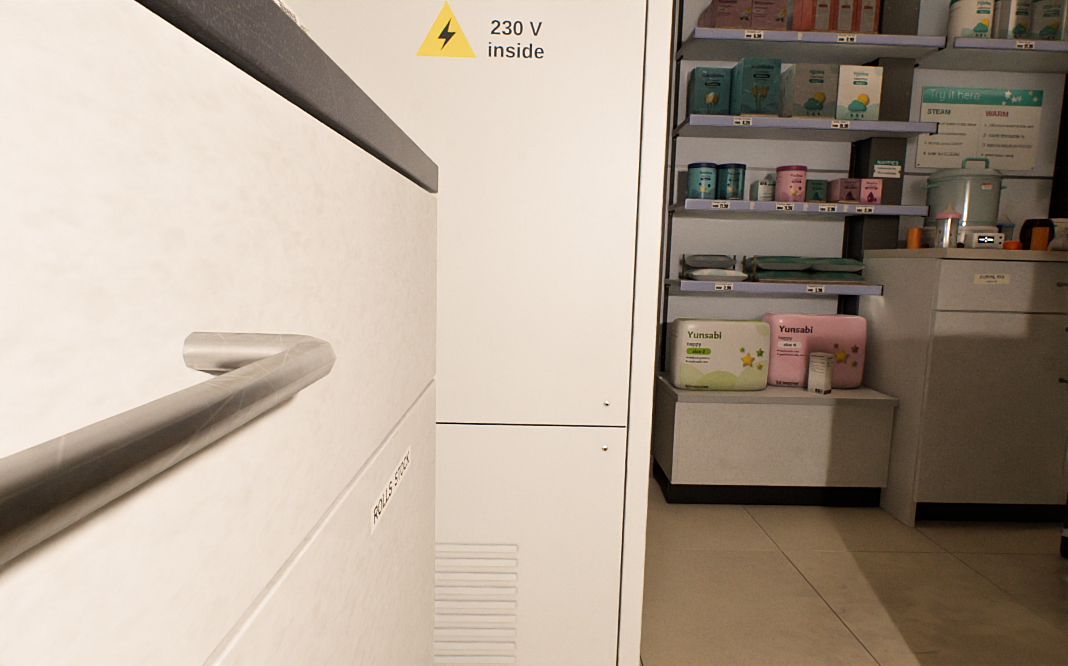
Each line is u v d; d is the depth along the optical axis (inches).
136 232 4.99
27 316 3.92
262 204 7.32
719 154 86.88
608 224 28.44
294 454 8.53
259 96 7.17
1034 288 69.46
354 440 11.53
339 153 10.20
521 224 28.34
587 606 30.70
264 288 7.43
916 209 78.42
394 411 14.99
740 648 49.45
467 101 27.62
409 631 17.77
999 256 68.07
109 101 4.63
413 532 18.02
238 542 6.91
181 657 5.81
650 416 29.60
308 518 9.16
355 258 11.29
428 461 20.52
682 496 78.44
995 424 71.30
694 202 77.62
